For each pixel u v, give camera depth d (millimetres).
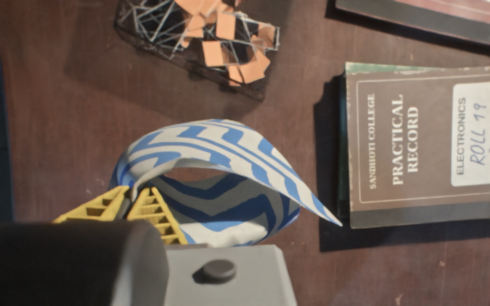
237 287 70
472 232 677
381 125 585
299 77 593
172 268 75
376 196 598
